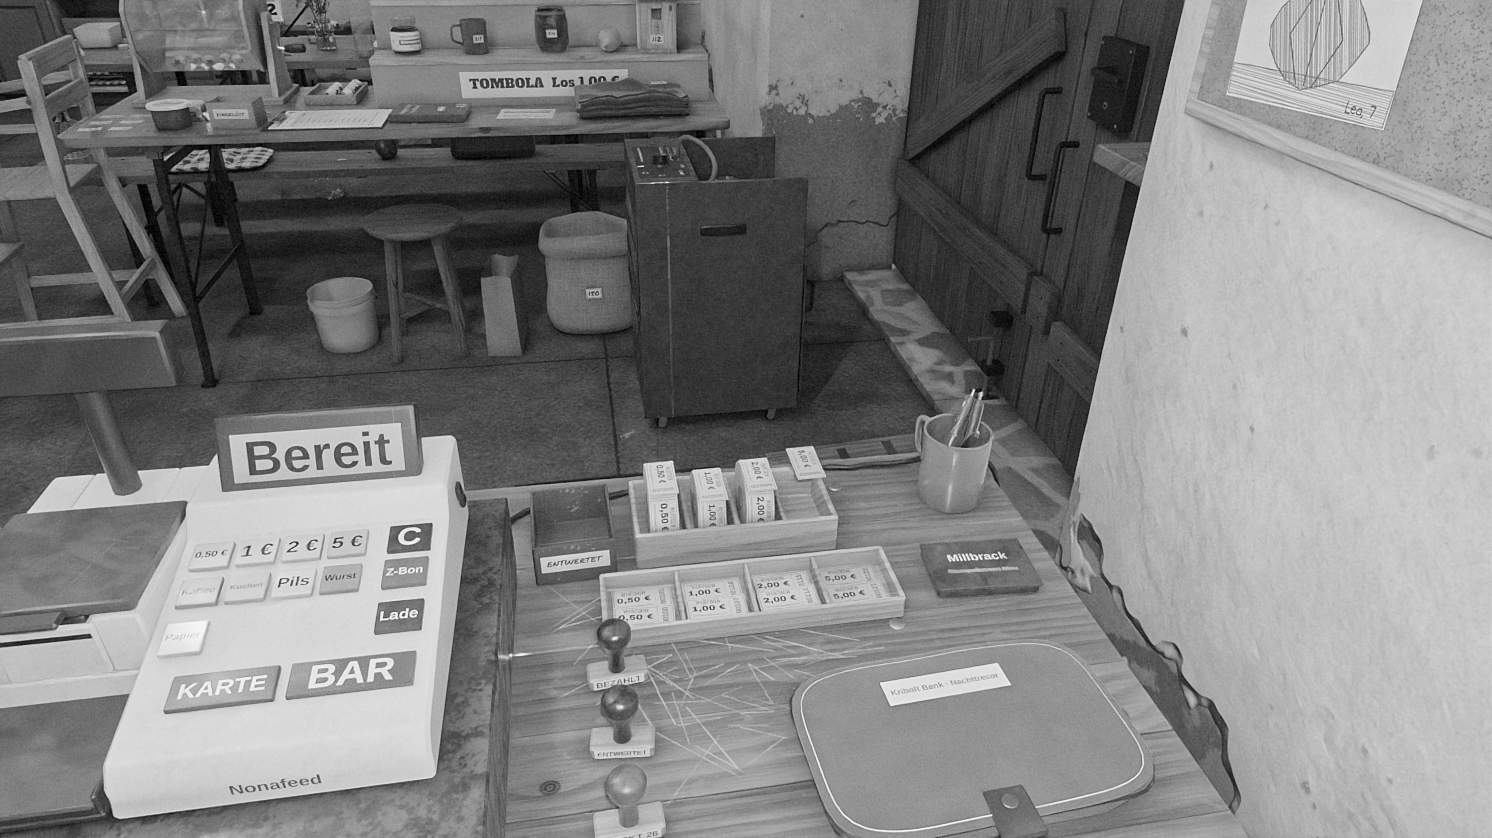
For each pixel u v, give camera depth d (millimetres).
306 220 4212
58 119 3095
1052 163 2303
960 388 2881
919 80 3288
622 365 3053
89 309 3364
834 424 2753
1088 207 2264
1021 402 2695
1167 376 1102
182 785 614
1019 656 838
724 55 4023
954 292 3121
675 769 783
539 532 1050
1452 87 690
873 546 1000
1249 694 1003
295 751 624
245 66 2837
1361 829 864
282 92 2866
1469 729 747
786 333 2583
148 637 683
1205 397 1038
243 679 652
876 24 3239
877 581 974
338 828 619
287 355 3079
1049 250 2468
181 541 747
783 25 3189
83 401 744
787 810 750
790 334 2587
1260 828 1001
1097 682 816
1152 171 1122
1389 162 749
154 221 3434
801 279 2509
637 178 2329
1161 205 1091
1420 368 764
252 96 2612
